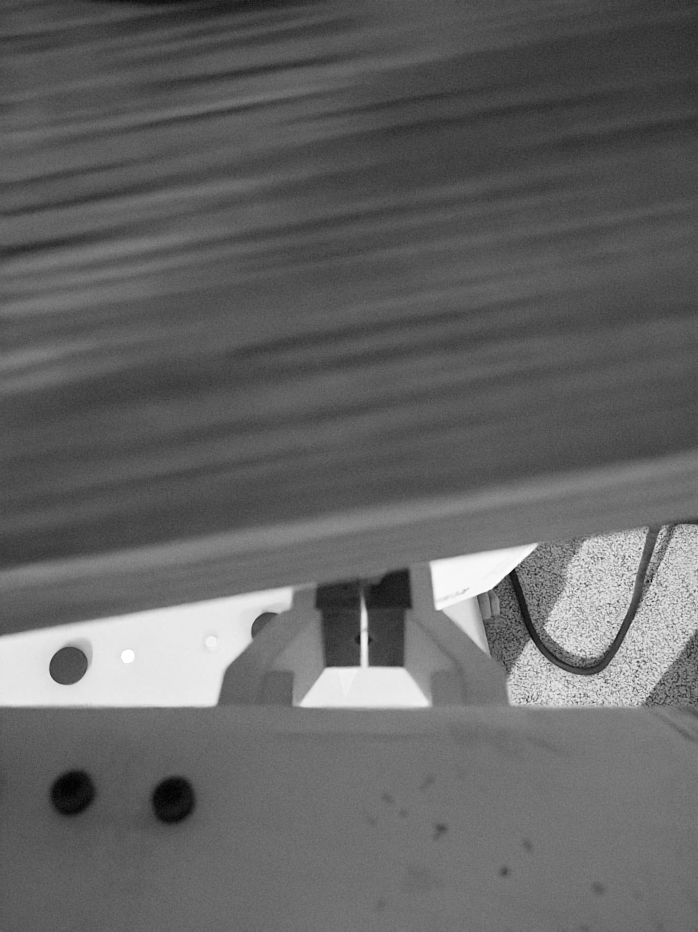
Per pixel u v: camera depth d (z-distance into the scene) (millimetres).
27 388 77
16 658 448
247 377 76
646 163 82
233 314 78
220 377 76
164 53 93
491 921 94
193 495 71
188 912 96
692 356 73
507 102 86
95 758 115
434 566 187
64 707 125
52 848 104
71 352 78
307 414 74
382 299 78
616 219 80
